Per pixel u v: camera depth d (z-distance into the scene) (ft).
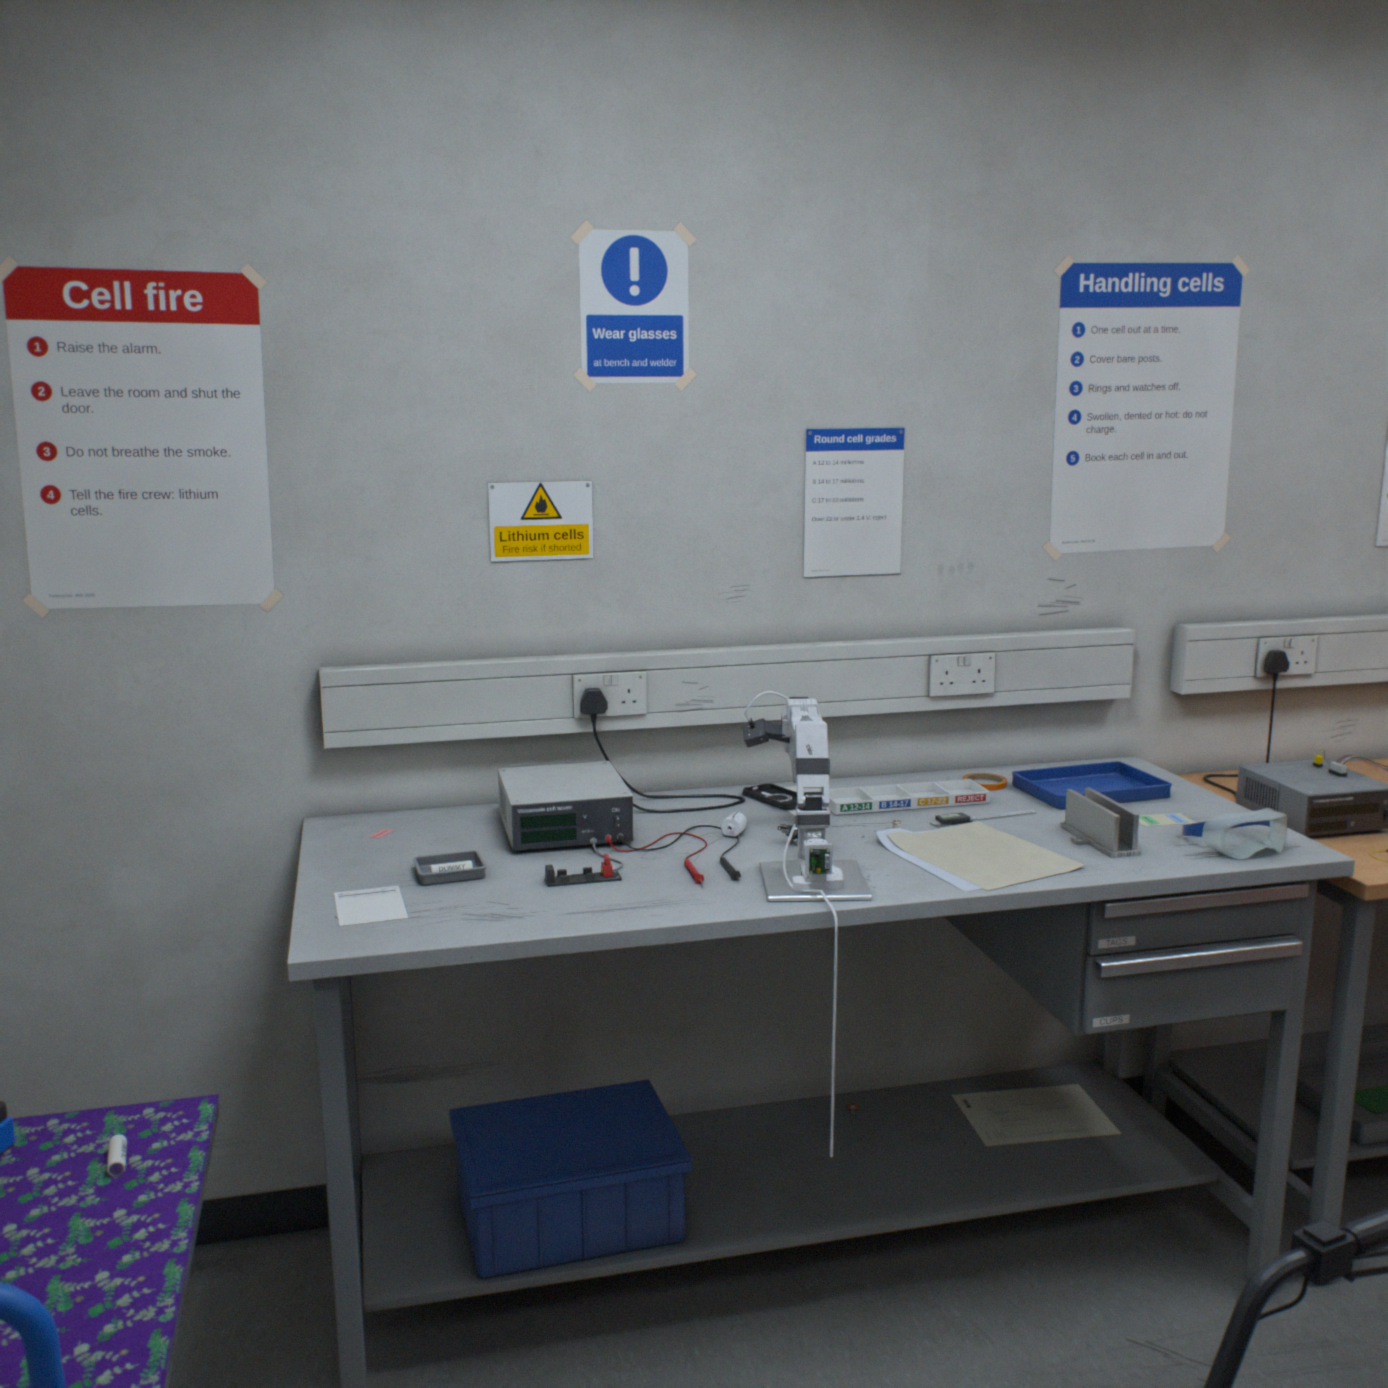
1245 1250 9.013
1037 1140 9.245
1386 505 10.028
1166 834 8.232
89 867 8.431
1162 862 7.753
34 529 7.943
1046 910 8.054
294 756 8.577
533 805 7.878
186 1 7.547
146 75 7.579
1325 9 9.103
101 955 8.564
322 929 6.857
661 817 8.604
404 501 8.398
